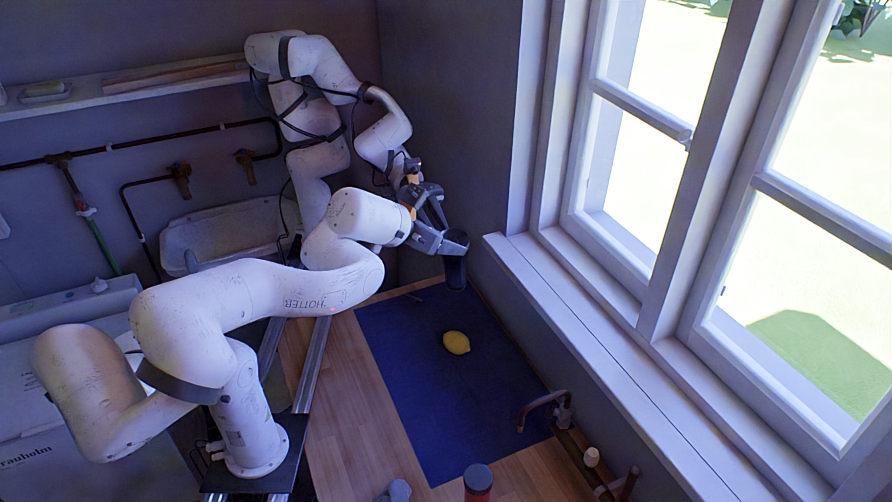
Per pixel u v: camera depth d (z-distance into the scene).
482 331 1.403
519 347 1.361
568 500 1.053
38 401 1.417
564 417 1.024
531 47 1.003
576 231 1.193
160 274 1.929
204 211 1.848
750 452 0.813
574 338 1.018
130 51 1.500
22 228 1.646
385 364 1.320
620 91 0.957
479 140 1.261
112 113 1.570
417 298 1.492
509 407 1.220
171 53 1.545
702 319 0.918
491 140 1.204
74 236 1.726
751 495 0.778
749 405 0.861
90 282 1.837
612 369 0.960
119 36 1.469
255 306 0.696
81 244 1.750
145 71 1.500
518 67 1.017
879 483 0.633
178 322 0.613
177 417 0.630
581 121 1.070
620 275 1.087
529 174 1.184
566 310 1.076
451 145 1.429
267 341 1.346
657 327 0.945
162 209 1.797
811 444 0.771
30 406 1.404
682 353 0.953
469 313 1.454
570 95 1.055
